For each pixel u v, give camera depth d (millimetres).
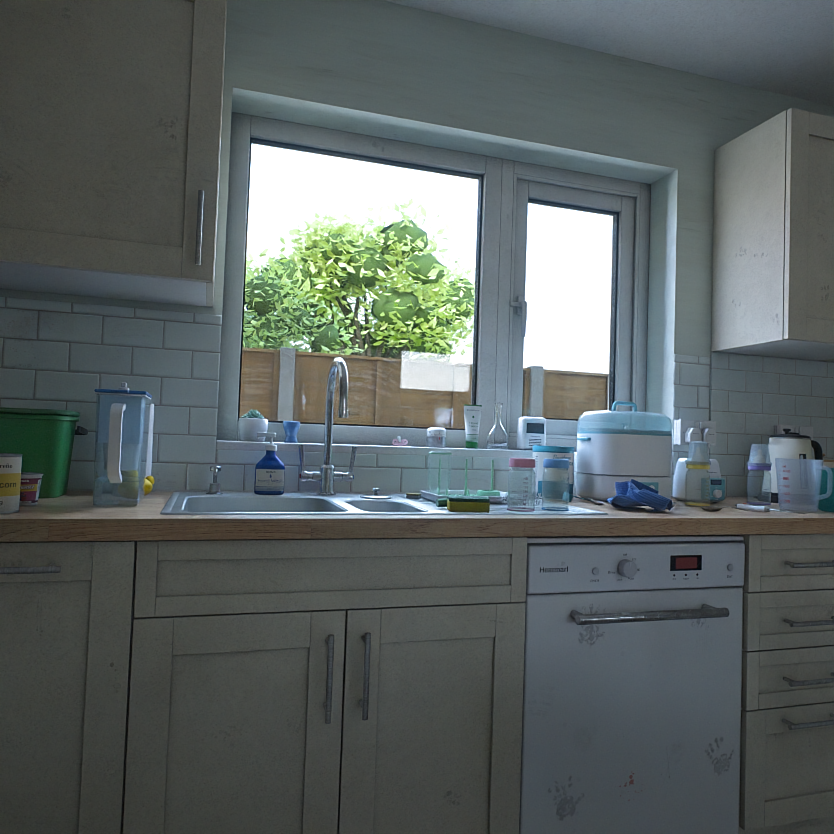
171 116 1538
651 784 1564
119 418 1346
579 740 1511
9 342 1710
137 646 1235
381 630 1373
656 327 2416
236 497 1726
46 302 1737
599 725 1527
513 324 2322
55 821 1195
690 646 1606
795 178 2072
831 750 1726
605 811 1526
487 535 1426
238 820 1288
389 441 2163
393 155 2190
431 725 1408
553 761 1490
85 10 1489
